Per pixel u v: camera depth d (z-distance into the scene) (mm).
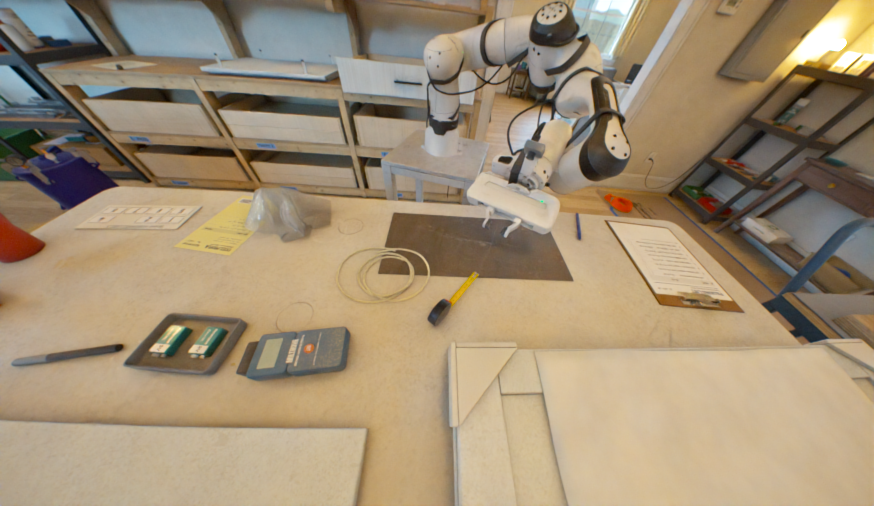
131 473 236
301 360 323
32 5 1241
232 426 289
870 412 300
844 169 1415
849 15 1344
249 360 319
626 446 253
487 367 289
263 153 1718
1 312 347
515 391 281
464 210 668
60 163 1233
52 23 1316
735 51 1523
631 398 286
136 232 493
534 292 488
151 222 512
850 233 515
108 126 1370
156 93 1605
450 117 812
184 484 237
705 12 1378
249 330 375
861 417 295
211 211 562
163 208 547
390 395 333
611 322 455
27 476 222
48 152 1254
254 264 466
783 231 1758
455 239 573
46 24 1316
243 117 1370
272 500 237
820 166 1446
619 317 465
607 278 538
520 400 280
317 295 432
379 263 501
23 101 1644
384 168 871
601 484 229
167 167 1613
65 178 1252
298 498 241
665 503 221
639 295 512
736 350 349
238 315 390
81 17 1290
